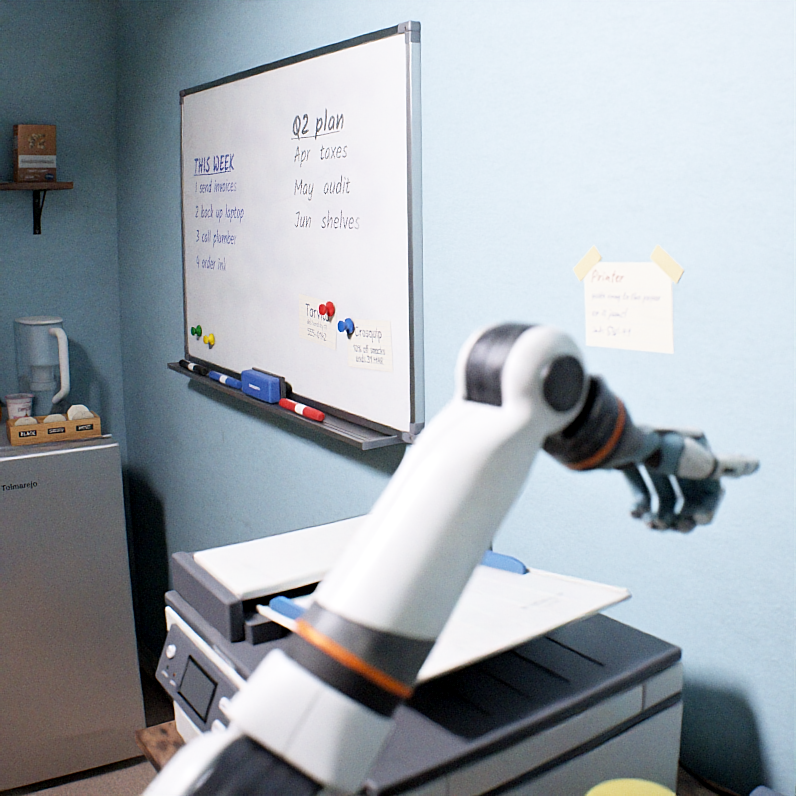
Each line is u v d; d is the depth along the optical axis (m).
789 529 0.823
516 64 1.118
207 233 1.881
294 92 1.553
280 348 1.626
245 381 1.637
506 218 1.143
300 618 0.489
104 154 2.417
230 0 1.797
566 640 0.842
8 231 2.263
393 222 1.321
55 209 2.338
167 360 2.152
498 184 1.153
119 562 1.937
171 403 2.144
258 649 0.825
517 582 0.889
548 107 1.076
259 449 1.750
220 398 1.895
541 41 1.081
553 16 1.062
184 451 2.090
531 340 0.538
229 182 1.782
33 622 1.814
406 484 0.513
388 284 1.336
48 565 1.838
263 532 1.757
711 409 0.898
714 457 0.632
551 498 1.091
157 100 2.154
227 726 0.776
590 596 0.817
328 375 1.489
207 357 1.907
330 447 1.522
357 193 1.397
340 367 1.457
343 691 0.452
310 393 1.541
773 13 0.823
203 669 0.840
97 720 1.895
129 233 2.355
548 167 1.079
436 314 1.268
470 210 1.200
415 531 0.492
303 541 0.992
